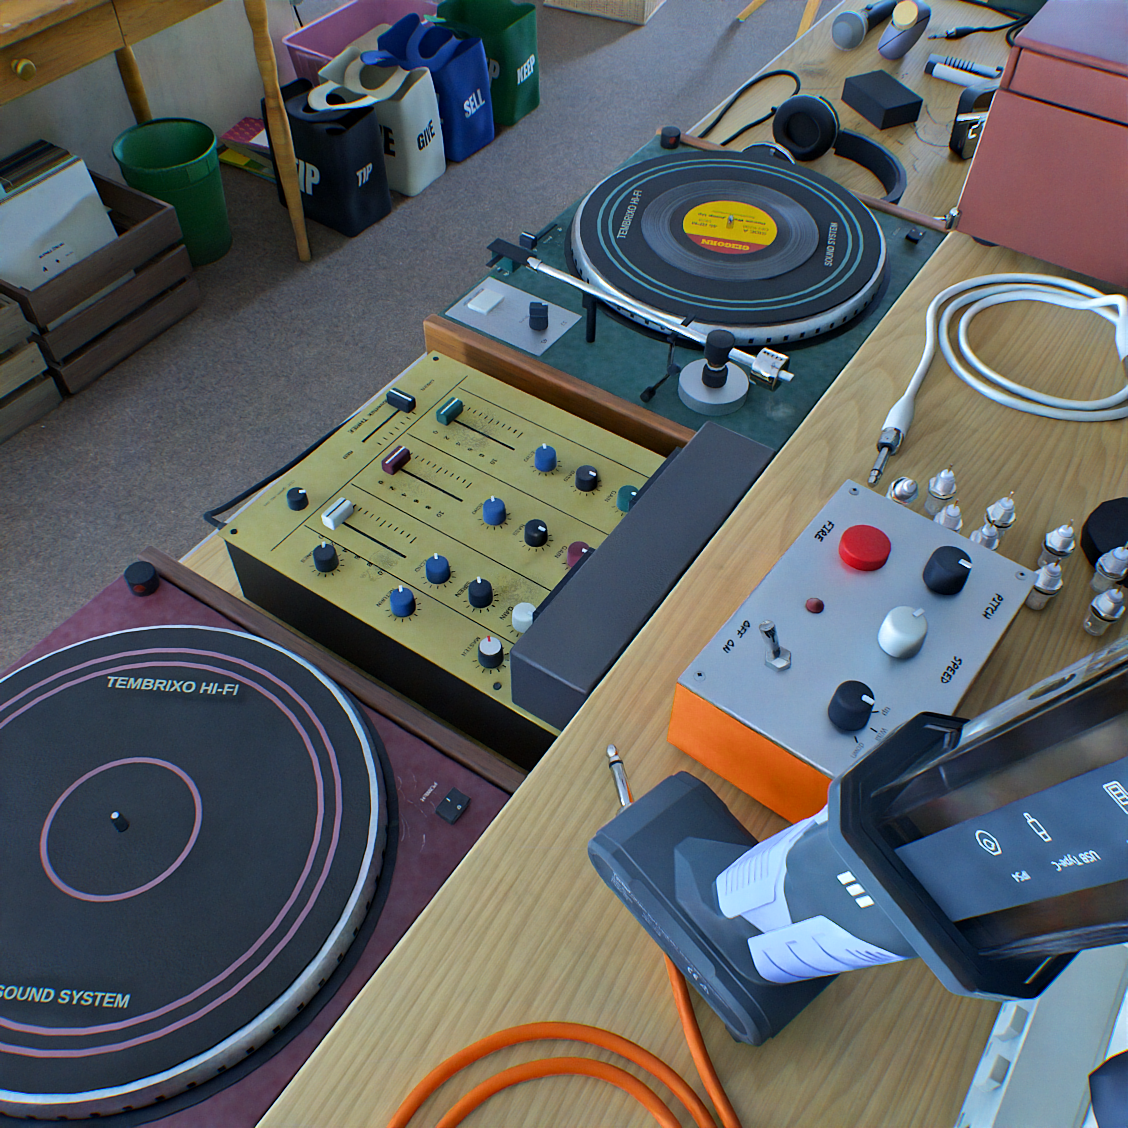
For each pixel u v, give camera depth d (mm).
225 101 2891
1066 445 598
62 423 2233
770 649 431
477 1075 385
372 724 716
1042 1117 458
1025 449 596
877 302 1020
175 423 2238
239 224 2707
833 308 979
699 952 371
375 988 404
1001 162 669
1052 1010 487
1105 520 546
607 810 452
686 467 778
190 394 2296
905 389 627
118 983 582
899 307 677
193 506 2088
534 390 963
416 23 2868
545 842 442
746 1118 377
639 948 415
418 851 660
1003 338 659
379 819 651
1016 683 496
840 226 1059
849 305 985
